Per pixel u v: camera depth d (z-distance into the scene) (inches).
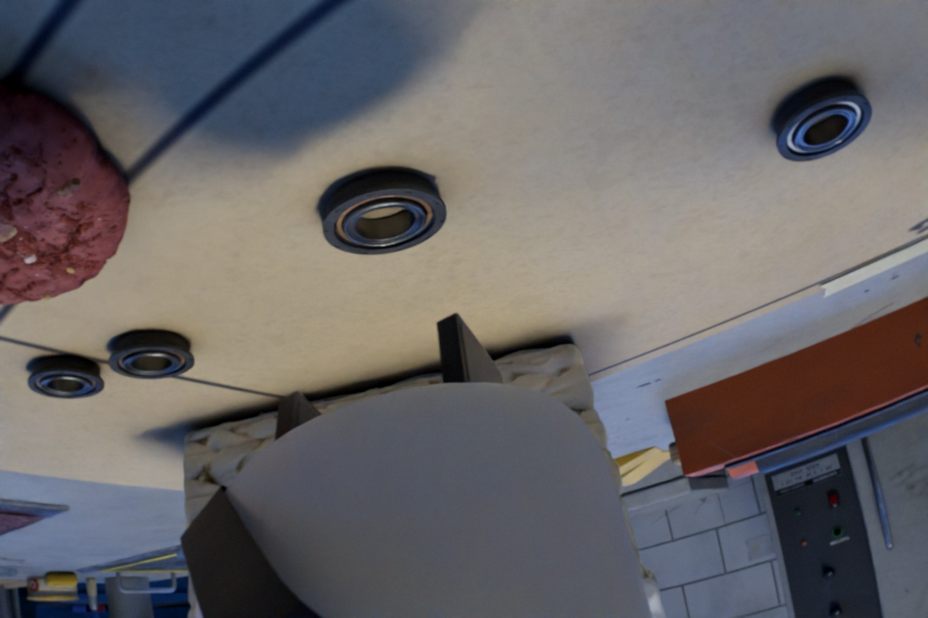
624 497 88.63
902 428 59.50
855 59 6.34
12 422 11.96
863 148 8.19
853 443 62.47
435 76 5.92
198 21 4.72
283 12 4.86
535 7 5.30
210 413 13.43
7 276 6.33
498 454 3.59
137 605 48.40
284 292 9.22
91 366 9.98
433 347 12.21
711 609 101.44
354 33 5.24
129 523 24.90
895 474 58.92
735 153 7.92
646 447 28.40
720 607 100.65
